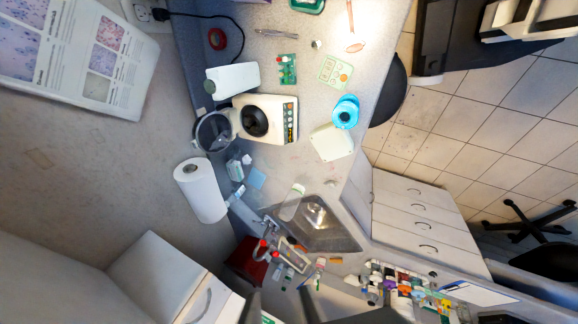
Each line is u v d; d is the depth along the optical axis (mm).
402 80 574
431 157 1236
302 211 1151
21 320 126
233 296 625
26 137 227
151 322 321
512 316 682
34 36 198
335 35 358
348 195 827
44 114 240
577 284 1209
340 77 397
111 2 273
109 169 366
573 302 660
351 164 563
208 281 427
